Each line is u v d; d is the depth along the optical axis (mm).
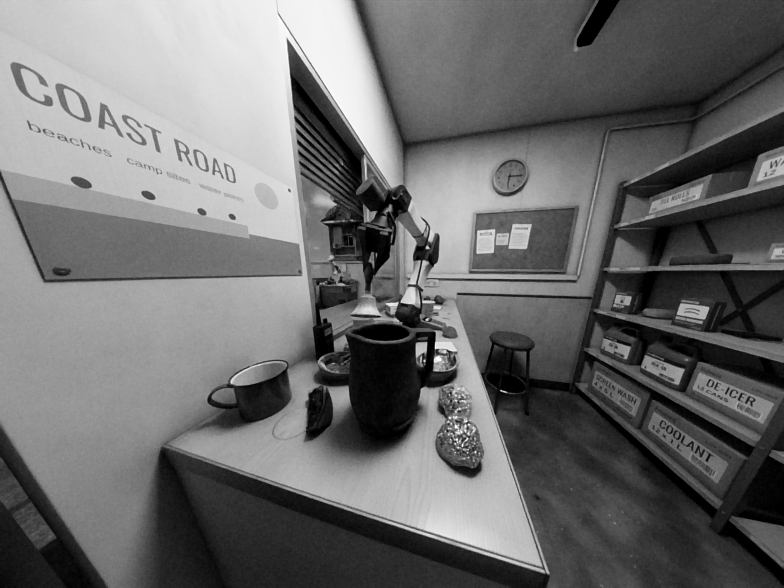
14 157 155
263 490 216
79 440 193
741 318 893
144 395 237
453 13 720
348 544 206
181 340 270
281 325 441
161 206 242
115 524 217
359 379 250
